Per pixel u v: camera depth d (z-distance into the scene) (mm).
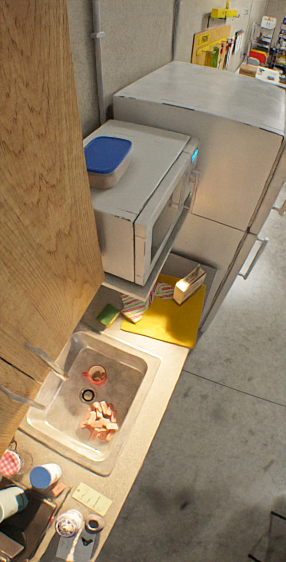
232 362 2005
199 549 1225
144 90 914
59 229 448
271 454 1595
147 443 919
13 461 732
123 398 1169
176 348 1145
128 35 859
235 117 802
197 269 1151
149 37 1006
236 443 1654
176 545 1246
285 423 1720
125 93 889
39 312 476
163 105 845
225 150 892
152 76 1034
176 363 1107
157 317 1224
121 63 916
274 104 928
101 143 682
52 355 589
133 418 969
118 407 1145
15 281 379
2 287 354
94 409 1110
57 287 512
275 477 1495
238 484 1484
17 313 409
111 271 814
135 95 878
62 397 1155
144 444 916
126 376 1230
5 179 289
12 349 424
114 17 727
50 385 1088
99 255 660
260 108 880
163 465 1572
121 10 737
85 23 630
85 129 909
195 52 1641
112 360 1272
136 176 691
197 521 1344
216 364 1996
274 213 2996
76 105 352
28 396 529
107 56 815
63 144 366
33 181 339
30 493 744
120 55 883
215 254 1348
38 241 402
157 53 1151
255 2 3574
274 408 1791
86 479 828
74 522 651
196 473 1539
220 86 999
